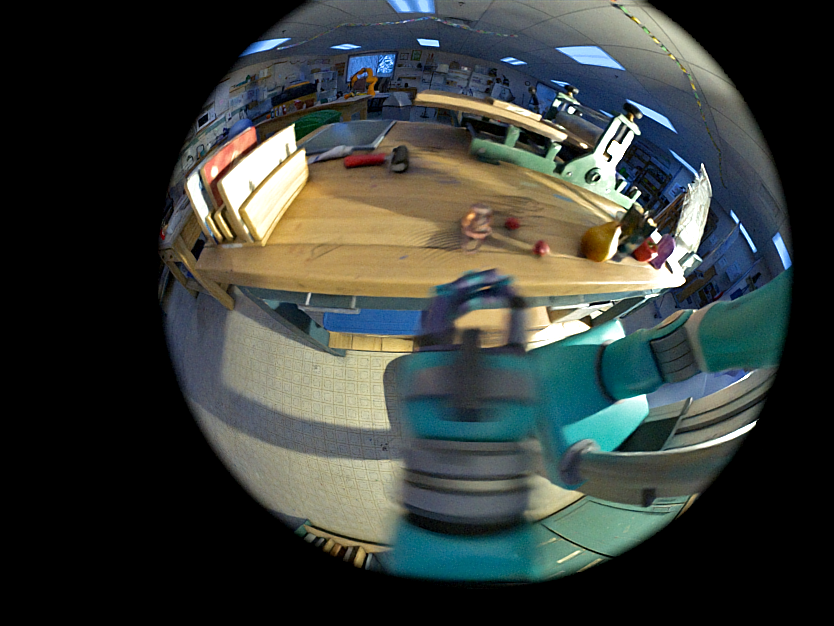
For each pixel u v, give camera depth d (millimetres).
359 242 228
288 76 1254
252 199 127
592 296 473
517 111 417
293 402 547
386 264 221
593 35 597
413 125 591
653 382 190
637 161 4481
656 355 197
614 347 284
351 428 611
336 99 1253
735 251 1531
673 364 156
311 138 385
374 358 875
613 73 1248
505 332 113
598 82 1998
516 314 121
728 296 1373
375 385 794
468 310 150
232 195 92
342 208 254
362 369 819
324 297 285
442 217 297
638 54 462
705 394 358
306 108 977
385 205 281
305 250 195
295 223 211
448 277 235
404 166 338
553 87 4817
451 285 133
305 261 187
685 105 604
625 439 202
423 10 740
